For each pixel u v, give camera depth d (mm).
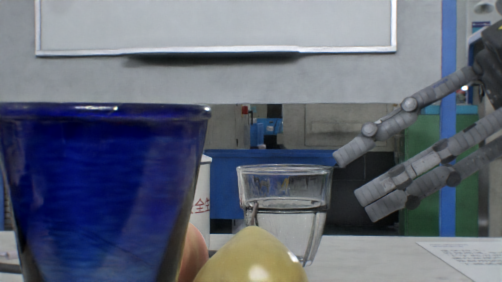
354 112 6464
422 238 900
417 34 2322
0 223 2487
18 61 2451
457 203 5214
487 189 5337
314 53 2355
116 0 2399
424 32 2320
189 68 2396
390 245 852
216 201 4332
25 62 2449
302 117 6509
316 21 2338
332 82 2352
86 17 2410
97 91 2427
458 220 5216
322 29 2336
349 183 6513
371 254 796
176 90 2402
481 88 5587
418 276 685
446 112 2319
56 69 2439
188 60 2395
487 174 5338
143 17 2391
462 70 743
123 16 2398
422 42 2322
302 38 2343
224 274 481
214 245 854
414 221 5246
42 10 2424
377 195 702
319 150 4761
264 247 492
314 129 6463
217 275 483
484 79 727
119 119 340
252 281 475
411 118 744
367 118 6454
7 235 930
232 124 5694
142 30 2393
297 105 6511
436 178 750
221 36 2368
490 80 714
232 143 5697
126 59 2415
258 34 2357
